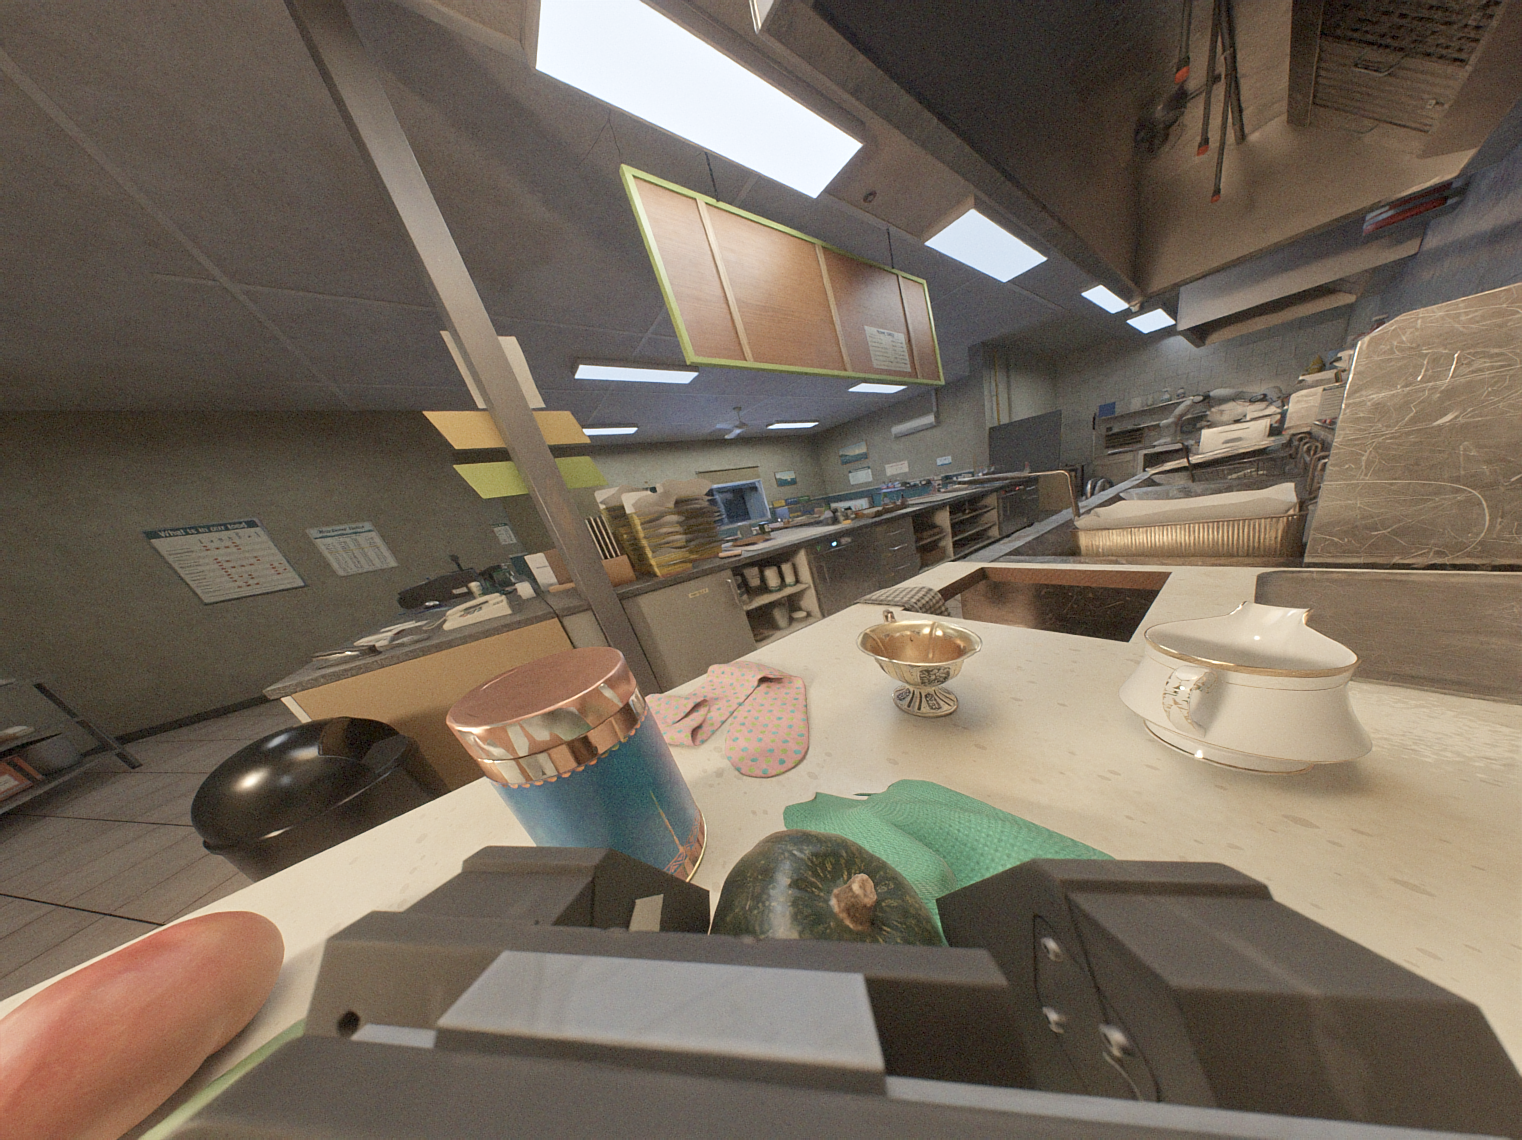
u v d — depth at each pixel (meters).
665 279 1.362
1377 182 1.442
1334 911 0.139
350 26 0.828
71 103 1.015
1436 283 1.682
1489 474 0.344
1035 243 2.319
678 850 0.191
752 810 0.235
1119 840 0.177
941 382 2.505
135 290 1.625
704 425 5.950
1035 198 1.057
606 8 0.913
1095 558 0.664
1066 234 1.238
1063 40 1.095
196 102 1.059
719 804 0.244
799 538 1.996
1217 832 0.173
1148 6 1.048
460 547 3.685
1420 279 1.911
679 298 1.406
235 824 0.647
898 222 1.948
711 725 0.335
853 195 1.713
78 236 1.359
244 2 0.898
